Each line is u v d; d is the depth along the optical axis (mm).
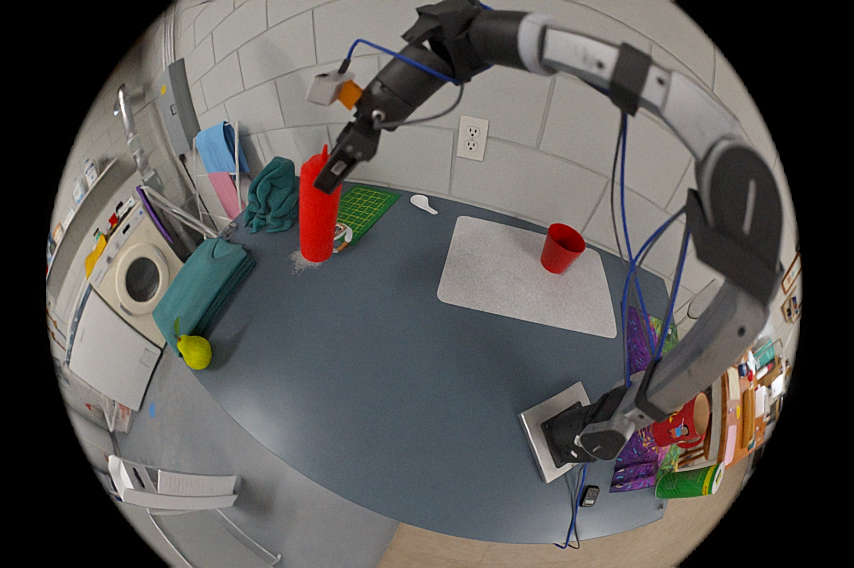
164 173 1089
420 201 656
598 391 348
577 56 73
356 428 326
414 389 369
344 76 163
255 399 334
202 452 726
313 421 326
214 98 523
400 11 272
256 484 714
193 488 374
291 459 281
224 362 367
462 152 544
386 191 694
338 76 155
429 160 600
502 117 437
